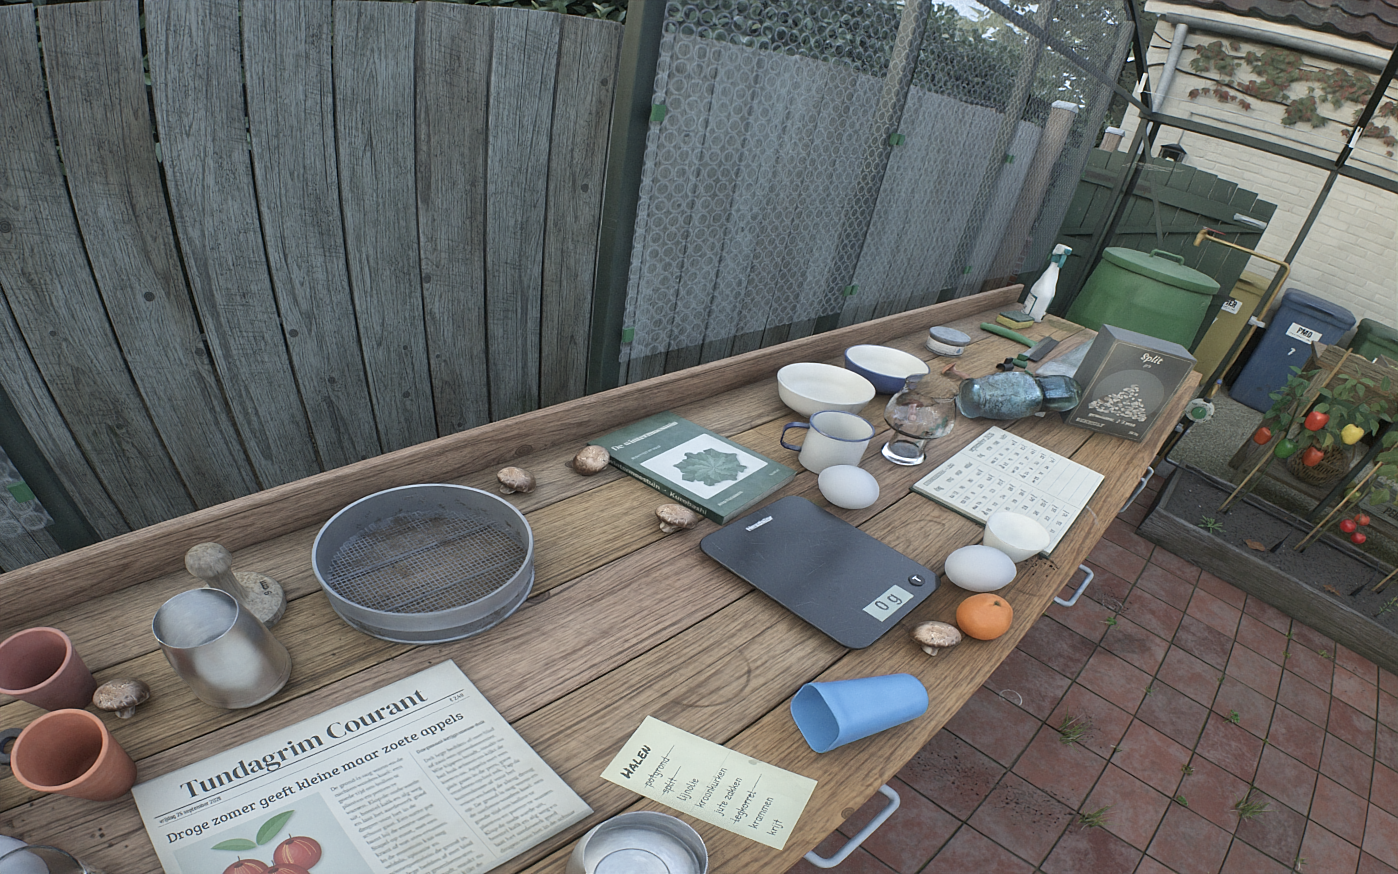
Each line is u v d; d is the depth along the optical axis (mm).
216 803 352
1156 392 974
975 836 1080
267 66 797
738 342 2165
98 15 579
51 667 403
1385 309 2919
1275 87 2804
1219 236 2474
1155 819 1091
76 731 343
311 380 1229
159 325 945
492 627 558
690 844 360
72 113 648
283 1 737
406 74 955
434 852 356
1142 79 1675
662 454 818
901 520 771
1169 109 3394
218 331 1031
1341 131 2640
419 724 451
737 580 652
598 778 435
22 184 659
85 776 296
